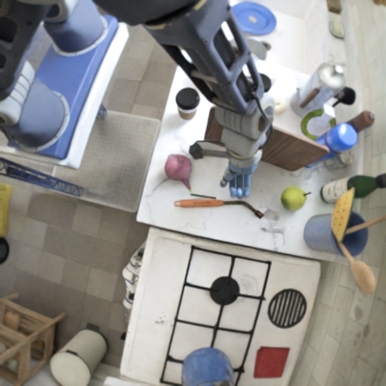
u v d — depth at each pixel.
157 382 0.596
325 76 0.481
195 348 0.616
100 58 0.532
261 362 0.601
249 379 0.603
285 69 0.678
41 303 1.410
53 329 1.244
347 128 0.445
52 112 0.439
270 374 0.595
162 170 0.632
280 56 0.904
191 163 0.635
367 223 0.459
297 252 0.608
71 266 1.447
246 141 0.353
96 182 1.333
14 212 1.485
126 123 1.378
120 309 1.418
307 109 0.602
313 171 0.637
